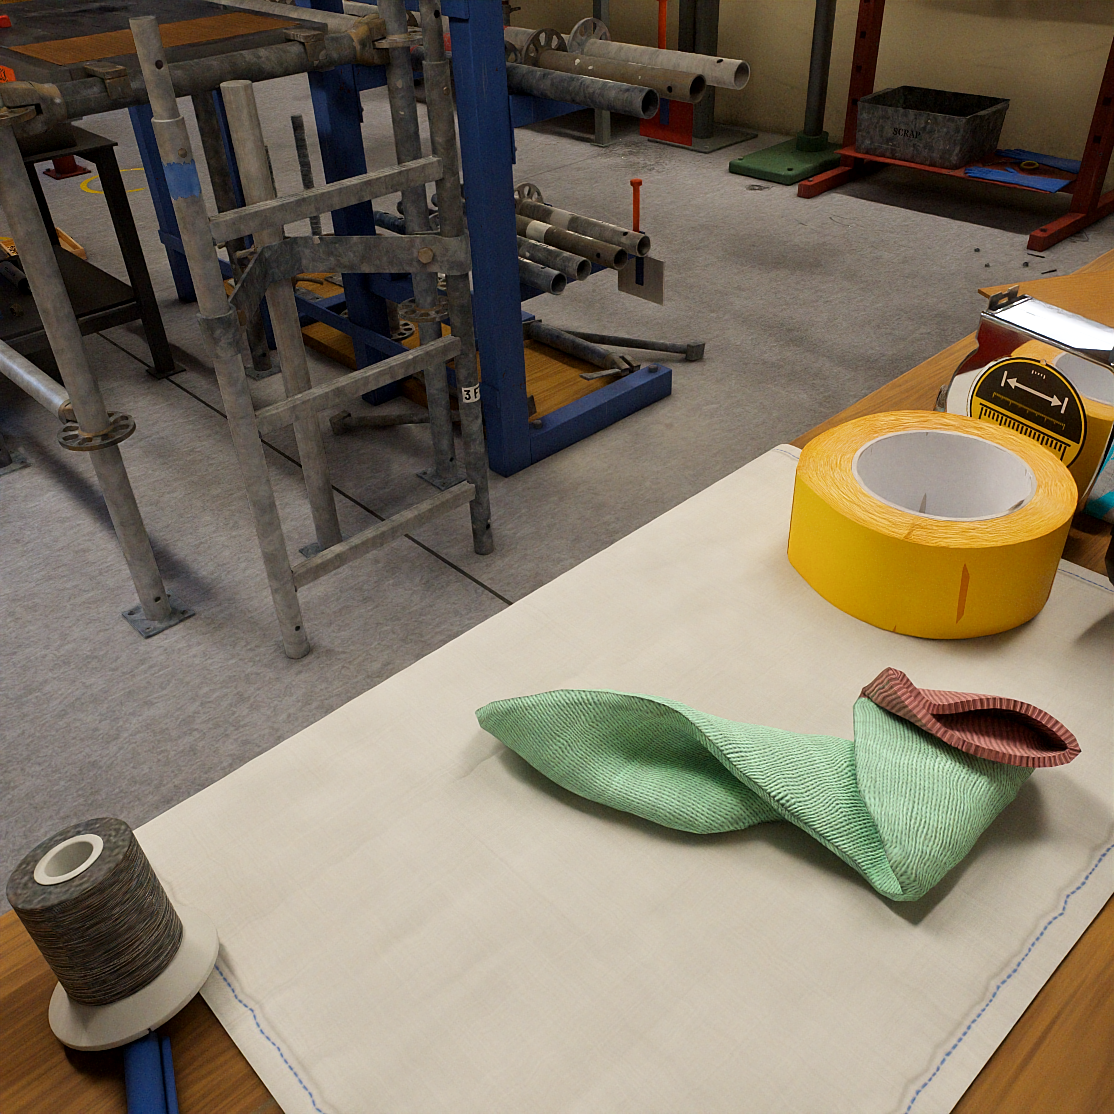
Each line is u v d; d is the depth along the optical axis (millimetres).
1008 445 508
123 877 318
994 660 459
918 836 353
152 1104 308
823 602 496
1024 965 342
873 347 2833
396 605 2003
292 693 1815
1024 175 3481
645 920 360
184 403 2735
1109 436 501
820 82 4079
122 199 2621
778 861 378
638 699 388
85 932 313
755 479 585
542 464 2408
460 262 1768
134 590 2079
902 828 353
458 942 357
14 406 2759
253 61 1690
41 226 1575
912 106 3891
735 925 357
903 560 454
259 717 1770
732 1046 323
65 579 2119
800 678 455
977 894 363
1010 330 523
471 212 2048
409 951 355
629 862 380
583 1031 329
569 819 397
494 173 1996
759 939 353
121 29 1827
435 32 1576
